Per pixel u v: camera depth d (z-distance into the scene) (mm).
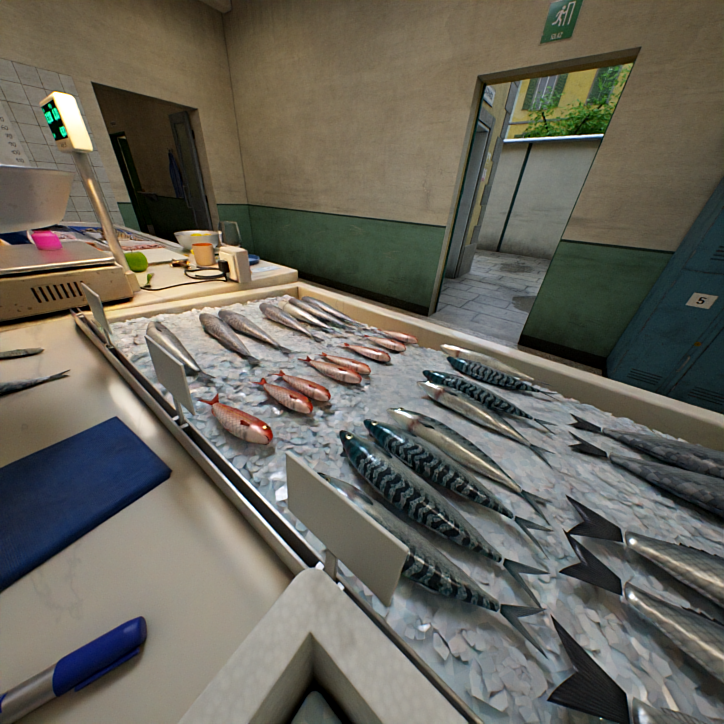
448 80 2270
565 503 341
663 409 556
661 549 273
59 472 302
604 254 2089
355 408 470
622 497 359
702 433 534
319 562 214
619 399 596
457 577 231
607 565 280
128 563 238
